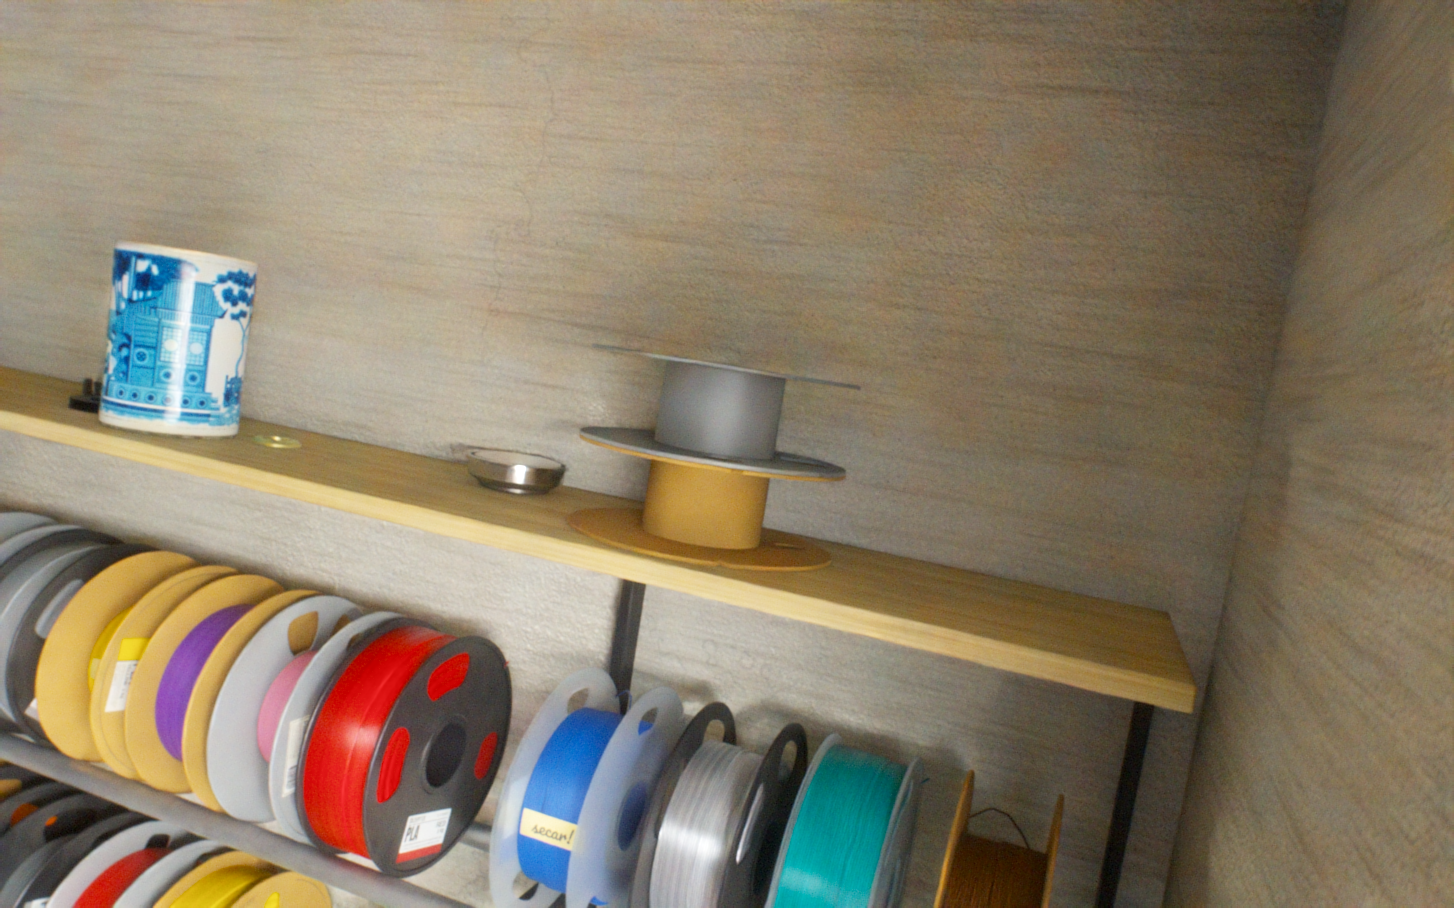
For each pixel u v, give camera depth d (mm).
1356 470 460
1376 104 567
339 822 788
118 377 847
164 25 1102
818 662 883
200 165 1092
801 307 879
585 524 742
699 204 907
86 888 937
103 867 952
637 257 928
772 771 742
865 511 866
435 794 855
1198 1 770
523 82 961
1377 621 388
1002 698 833
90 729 929
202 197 1092
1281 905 446
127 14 1119
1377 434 437
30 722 914
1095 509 805
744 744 908
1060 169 806
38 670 872
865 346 861
